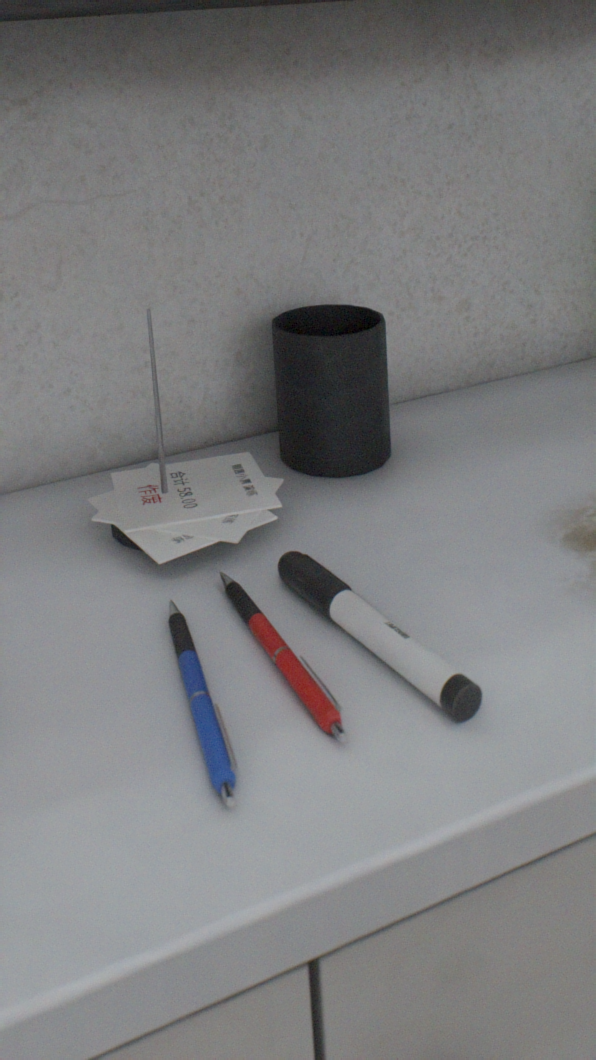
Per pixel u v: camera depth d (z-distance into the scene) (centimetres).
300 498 60.8
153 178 66.2
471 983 36.4
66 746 40.3
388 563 52.4
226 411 70.7
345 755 38.5
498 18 74.7
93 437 67.2
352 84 70.8
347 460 62.9
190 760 38.9
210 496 57.6
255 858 33.9
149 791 37.4
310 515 58.5
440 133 74.2
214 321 69.4
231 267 69.3
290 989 33.2
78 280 65.2
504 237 77.8
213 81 66.8
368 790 36.6
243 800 36.6
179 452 69.8
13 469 65.4
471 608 47.7
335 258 72.3
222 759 37.5
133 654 46.2
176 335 68.4
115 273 66.1
